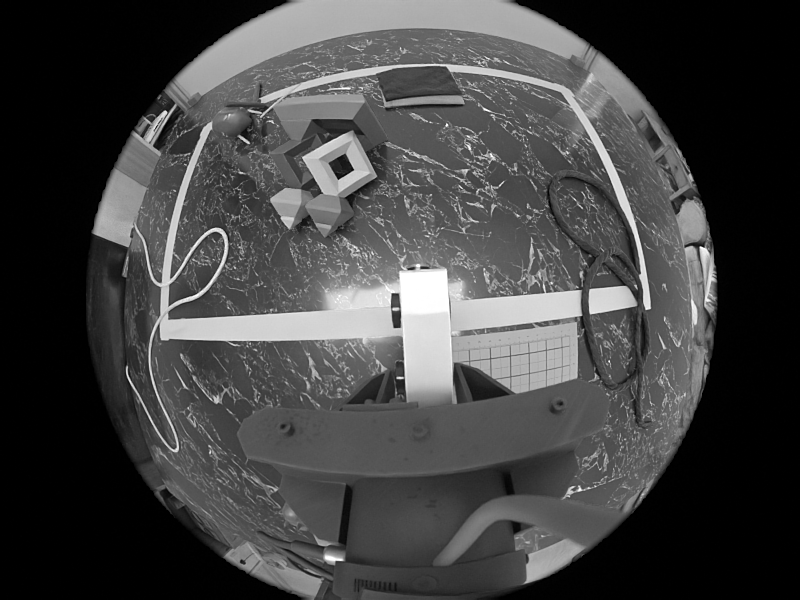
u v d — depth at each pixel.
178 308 0.316
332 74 0.358
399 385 0.134
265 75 0.382
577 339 0.278
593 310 0.281
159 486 0.328
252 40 0.286
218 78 0.379
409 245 0.304
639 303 0.259
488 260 0.297
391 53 0.360
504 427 0.055
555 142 0.313
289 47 0.382
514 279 0.292
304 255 0.310
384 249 0.305
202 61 0.251
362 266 0.304
